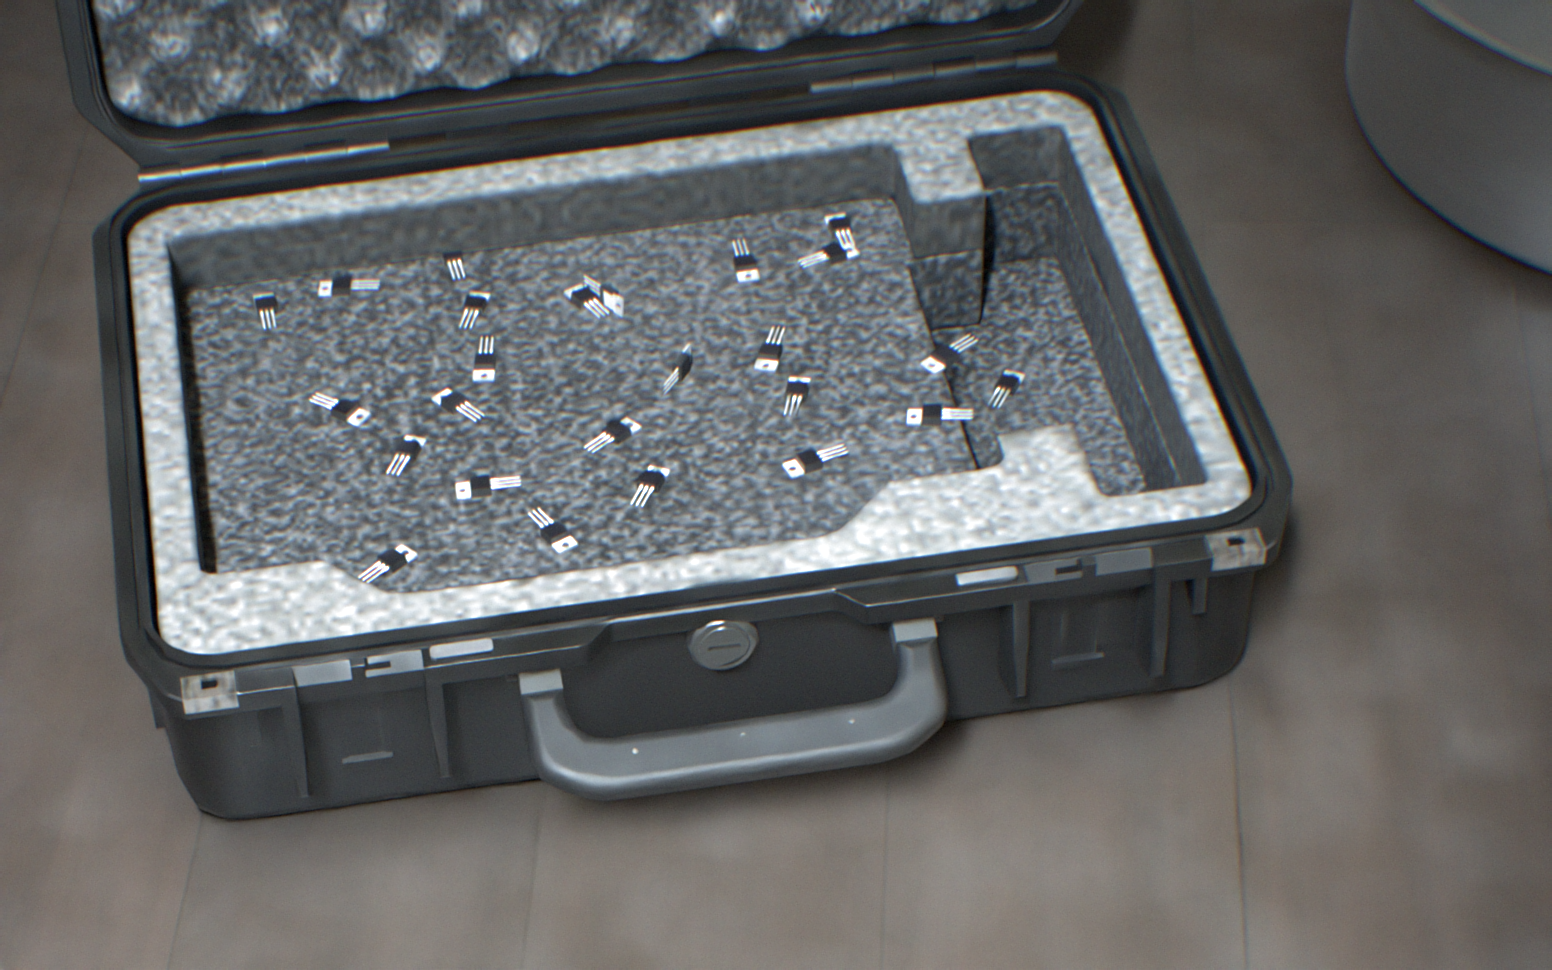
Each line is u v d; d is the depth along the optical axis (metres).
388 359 1.621
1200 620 1.487
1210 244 1.748
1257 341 1.692
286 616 1.451
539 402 1.592
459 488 1.552
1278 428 1.646
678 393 1.590
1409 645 1.539
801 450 1.556
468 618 1.442
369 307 1.650
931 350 1.599
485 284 1.656
